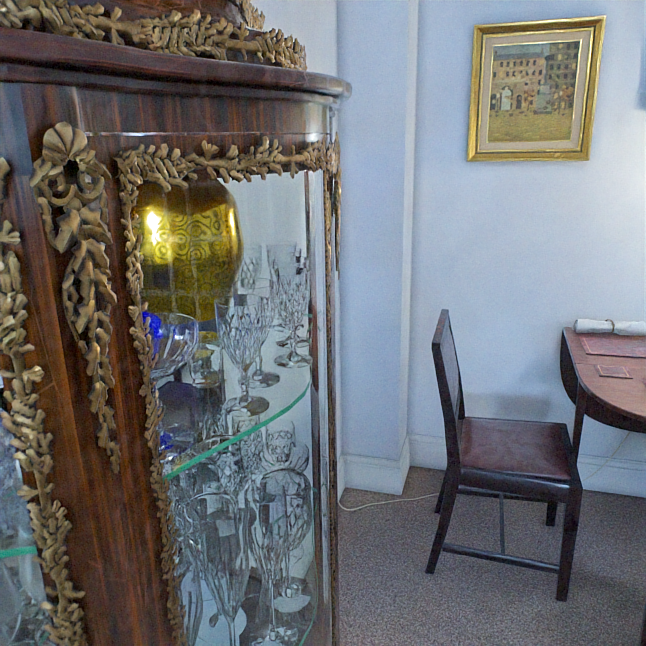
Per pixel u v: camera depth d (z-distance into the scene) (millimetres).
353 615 1914
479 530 2315
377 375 2436
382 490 2572
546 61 2129
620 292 2307
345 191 2243
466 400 2626
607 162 2185
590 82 2098
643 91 2086
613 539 2249
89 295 364
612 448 2501
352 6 2042
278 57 547
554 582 2038
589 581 2040
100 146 381
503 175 2302
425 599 1974
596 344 2132
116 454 405
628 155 2158
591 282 2327
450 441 1912
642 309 2302
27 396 371
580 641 1799
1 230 338
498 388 2567
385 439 2515
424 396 2679
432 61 2253
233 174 482
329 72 2025
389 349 2386
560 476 1865
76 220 346
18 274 345
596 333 2266
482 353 2541
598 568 2100
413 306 2567
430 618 1896
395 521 2380
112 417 399
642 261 2251
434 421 2702
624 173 2180
